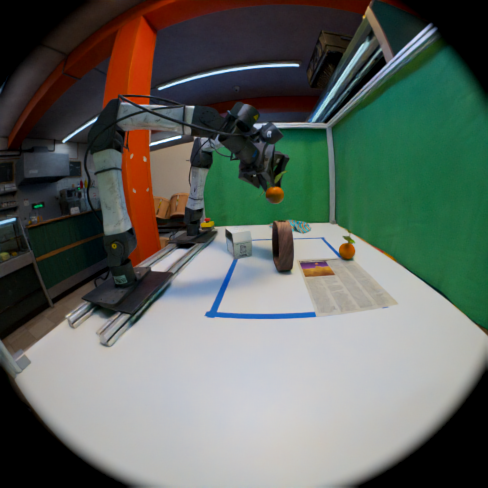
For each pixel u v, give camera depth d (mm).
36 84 789
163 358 228
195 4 657
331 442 86
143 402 143
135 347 242
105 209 327
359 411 113
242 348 255
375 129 519
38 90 897
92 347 216
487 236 128
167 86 2198
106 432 81
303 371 197
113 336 245
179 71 1945
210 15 955
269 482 53
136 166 1082
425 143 286
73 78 1004
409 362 147
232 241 631
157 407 141
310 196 1118
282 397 161
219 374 205
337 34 652
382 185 551
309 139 1022
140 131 1072
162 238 1683
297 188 1111
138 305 317
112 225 333
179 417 132
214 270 561
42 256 1260
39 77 726
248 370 211
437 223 289
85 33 601
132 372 189
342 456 64
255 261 612
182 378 194
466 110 117
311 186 1102
